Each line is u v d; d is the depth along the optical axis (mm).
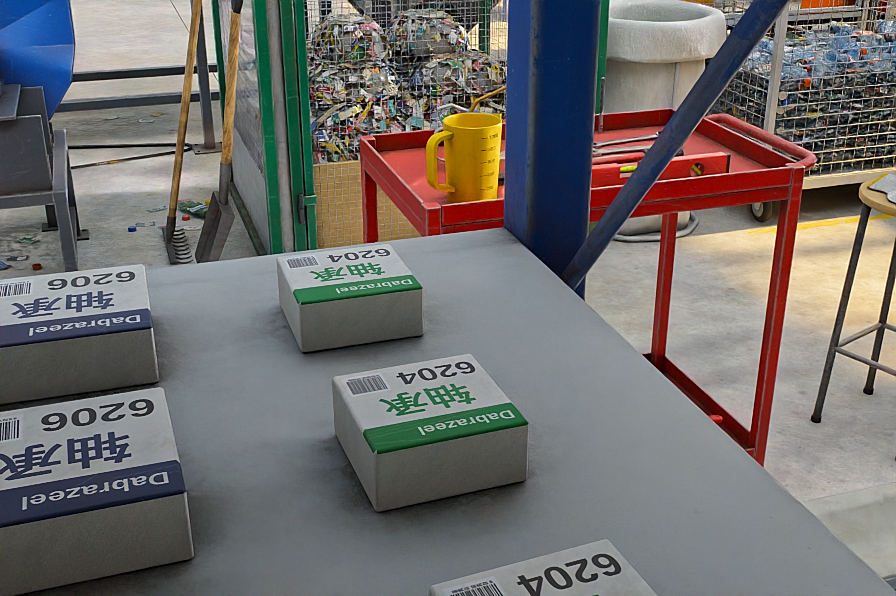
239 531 373
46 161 3343
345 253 539
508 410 397
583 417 443
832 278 3792
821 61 4294
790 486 2622
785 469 2689
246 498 391
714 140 2469
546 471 407
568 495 393
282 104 3447
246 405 453
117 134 5509
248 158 4064
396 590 345
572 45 580
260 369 482
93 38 7866
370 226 2432
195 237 4168
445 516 381
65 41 3659
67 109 5284
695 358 3237
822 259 3953
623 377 475
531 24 571
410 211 2051
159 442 374
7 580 339
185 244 4078
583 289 644
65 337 450
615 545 366
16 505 340
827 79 4133
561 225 622
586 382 471
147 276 579
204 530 374
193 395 461
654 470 407
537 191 608
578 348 500
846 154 4512
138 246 4083
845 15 4889
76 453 367
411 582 348
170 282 572
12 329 456
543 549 364
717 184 2116
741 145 2367
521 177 614
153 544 351
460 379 419
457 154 2011
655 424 438
